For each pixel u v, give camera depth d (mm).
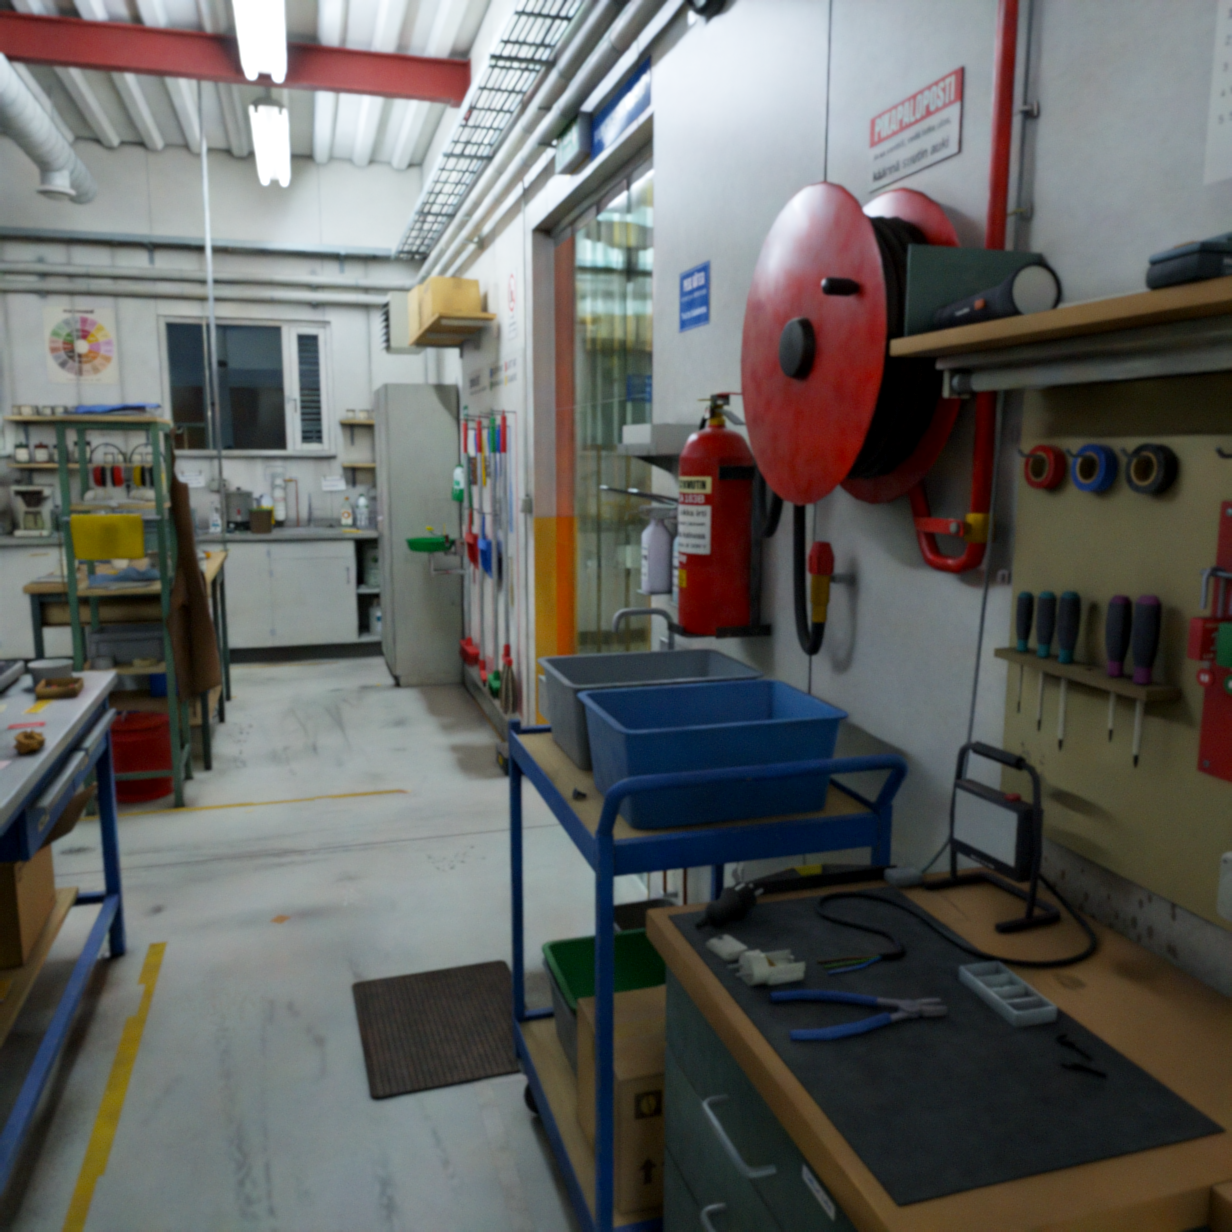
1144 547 1225
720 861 1623
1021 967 1219
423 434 6442
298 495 7855
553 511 4551
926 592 1687
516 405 4728
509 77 4630
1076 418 1323
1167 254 915
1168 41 1180
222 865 3766
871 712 1869
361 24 5220
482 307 5542
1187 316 964
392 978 2949
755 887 1416
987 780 1555
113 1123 2314
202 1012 2776
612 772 1729
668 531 2781
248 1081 2471
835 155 1908
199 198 7370
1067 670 1287
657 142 2820
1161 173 1198
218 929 3259
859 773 1920
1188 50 1155
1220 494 1120
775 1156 1036
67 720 2456
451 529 6578
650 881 3158
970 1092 976
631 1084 1704
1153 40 1201
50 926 2789
